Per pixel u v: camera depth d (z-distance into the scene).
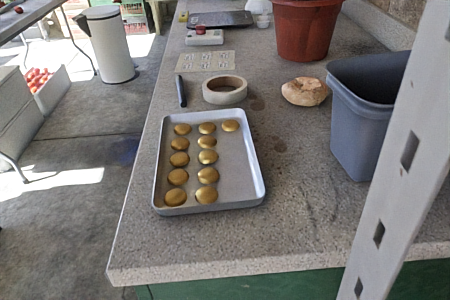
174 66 0.812
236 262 0.362
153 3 3.665
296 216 0.407
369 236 0.163
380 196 0.148
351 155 0.432
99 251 1.446
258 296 0.412
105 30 2.554
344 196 0.430
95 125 2.306
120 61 2.738
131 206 0.435
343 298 0.209
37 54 3.551
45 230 1.558
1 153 1.703
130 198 0.448
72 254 1.440
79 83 2.892
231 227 0.399
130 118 2.359
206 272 0.370
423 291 0.432
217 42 0.911
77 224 1.578
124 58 2.755
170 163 0.497
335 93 0.437
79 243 1.486
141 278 0.369
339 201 0.424
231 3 1.298
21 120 2.091
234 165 0.490
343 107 0.424
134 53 3.427
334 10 0.714
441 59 0.101
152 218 0.417
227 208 0.415
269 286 0.399
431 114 0.108
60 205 1.688
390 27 0.818
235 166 0.488
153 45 3.597
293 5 0.690
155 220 0.414
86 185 1.802
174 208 0.401
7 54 3.593
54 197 1.738
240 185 0.455
